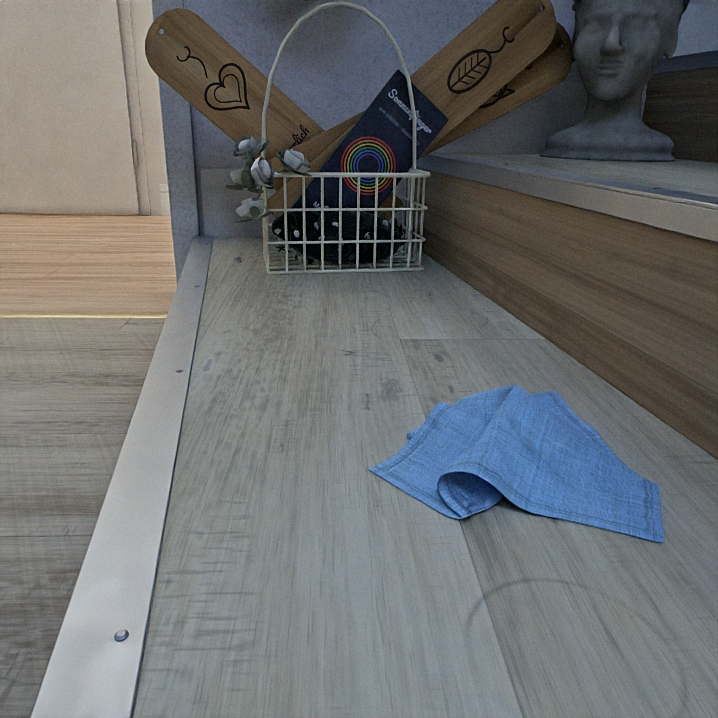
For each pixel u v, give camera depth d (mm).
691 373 431
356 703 234
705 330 416
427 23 1060
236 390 505
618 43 874
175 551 315
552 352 602
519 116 1113
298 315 704
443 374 544
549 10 946
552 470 375
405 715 230
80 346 1056
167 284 1464
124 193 2457
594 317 548
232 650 257
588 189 542
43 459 704
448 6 1052
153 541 318
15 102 2323
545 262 632
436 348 607
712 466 403
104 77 2303
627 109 956
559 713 232
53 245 1890
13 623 475
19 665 439
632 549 322
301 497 362
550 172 650
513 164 816
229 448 415
